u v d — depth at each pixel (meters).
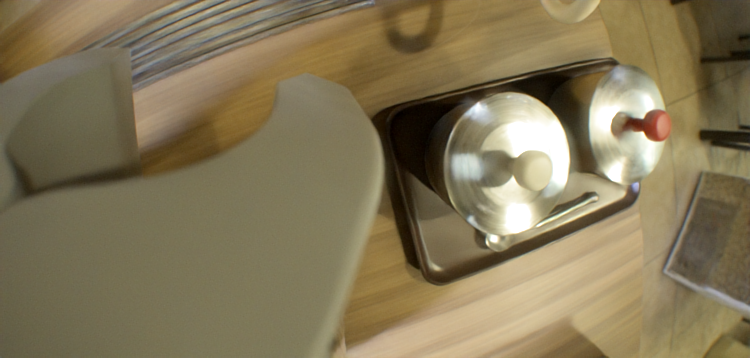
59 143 0.058
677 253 1.118
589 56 0.235
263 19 0.196
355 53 0.214
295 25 0.202
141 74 0.187
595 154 0.178
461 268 0.233
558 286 0.253
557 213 0.228
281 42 0.207
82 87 0.063
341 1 0.199
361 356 0.238
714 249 0.948
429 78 0.221
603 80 0.174
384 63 0.217
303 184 0.052
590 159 0.187
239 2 0.196
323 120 0.072
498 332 0.251
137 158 0.114
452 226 0.231
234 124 0.209
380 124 0.221
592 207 0.245
